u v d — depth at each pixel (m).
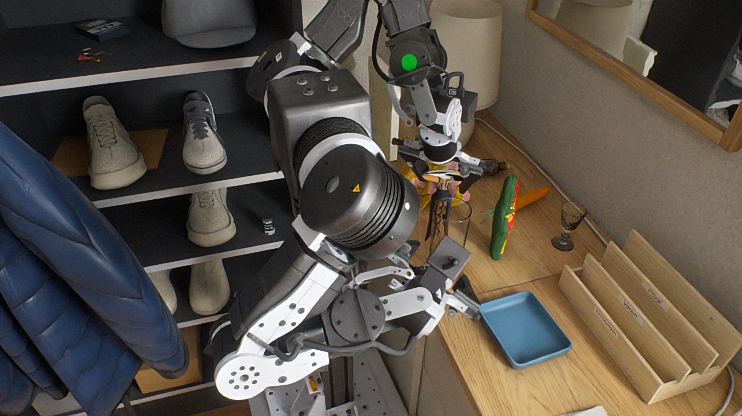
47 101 1.145
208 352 0.596
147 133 1.206
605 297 0.876
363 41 1.312
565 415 0.741
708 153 0.807
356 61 1.340
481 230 1.057
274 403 1.113
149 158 1.126
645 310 0.844
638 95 0.927
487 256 0.999
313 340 0.566
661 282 0.854
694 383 0.764
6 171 0.762
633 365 0.774
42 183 0.791
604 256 0.923
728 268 0.807
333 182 0.543
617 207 1.034
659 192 0.920
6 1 1.002
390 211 0.523
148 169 1.095
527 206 1.121
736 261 0.791
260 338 0.540
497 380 0.788
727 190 0.785
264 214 1.222
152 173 1.088
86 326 1.055
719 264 0.822
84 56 0.919
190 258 1.174
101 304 0.888
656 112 0.894
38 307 0.926
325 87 0.624
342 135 0.571
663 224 0.924
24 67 0.887
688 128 0.835
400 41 0.731
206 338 1.590
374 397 1.130
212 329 0.591
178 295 1.360
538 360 0.796
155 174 1.086
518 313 0.887
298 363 0.564
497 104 1.426
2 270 0.853
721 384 0.786
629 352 0.778
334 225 0.502
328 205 0.517
